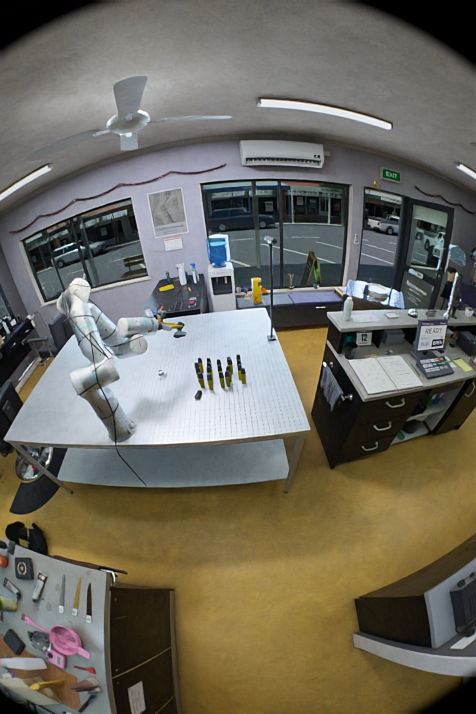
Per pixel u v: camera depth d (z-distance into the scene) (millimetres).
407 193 2240
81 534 1389
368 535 1243
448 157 1090
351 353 1376
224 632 862
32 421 1227
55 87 308
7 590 396
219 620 934
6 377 2612
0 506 1449
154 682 378
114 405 1004
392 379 1229
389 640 423
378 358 1385
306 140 1921
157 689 347
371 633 586
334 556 1187
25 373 3069
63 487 1580
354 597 919
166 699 316
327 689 371
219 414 1185
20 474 1755
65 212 2282
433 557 932
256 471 1567
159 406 1262
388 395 1164
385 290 1822
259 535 1394
